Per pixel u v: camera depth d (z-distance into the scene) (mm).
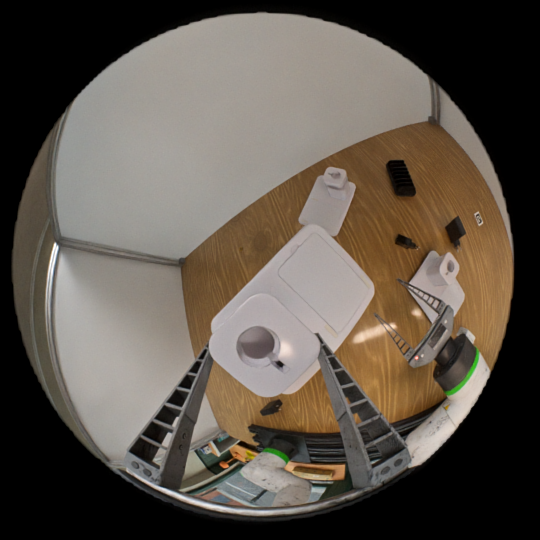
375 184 402
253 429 490
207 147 386
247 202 700
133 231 600
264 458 286
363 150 422
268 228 640
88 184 252
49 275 208
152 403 476
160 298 834
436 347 122
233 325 97
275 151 466
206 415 672
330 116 330
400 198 348
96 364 337
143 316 697
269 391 88
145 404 440
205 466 638
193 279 923
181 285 1002
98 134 137
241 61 135
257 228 674
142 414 385
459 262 201
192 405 57
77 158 135
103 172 265
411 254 325
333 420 354
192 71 129
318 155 504
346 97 243
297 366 93
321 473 370
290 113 323
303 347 96
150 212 548
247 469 222
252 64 149
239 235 732
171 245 835
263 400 537
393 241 364
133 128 208
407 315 311
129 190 398
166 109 211
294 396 467
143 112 181
